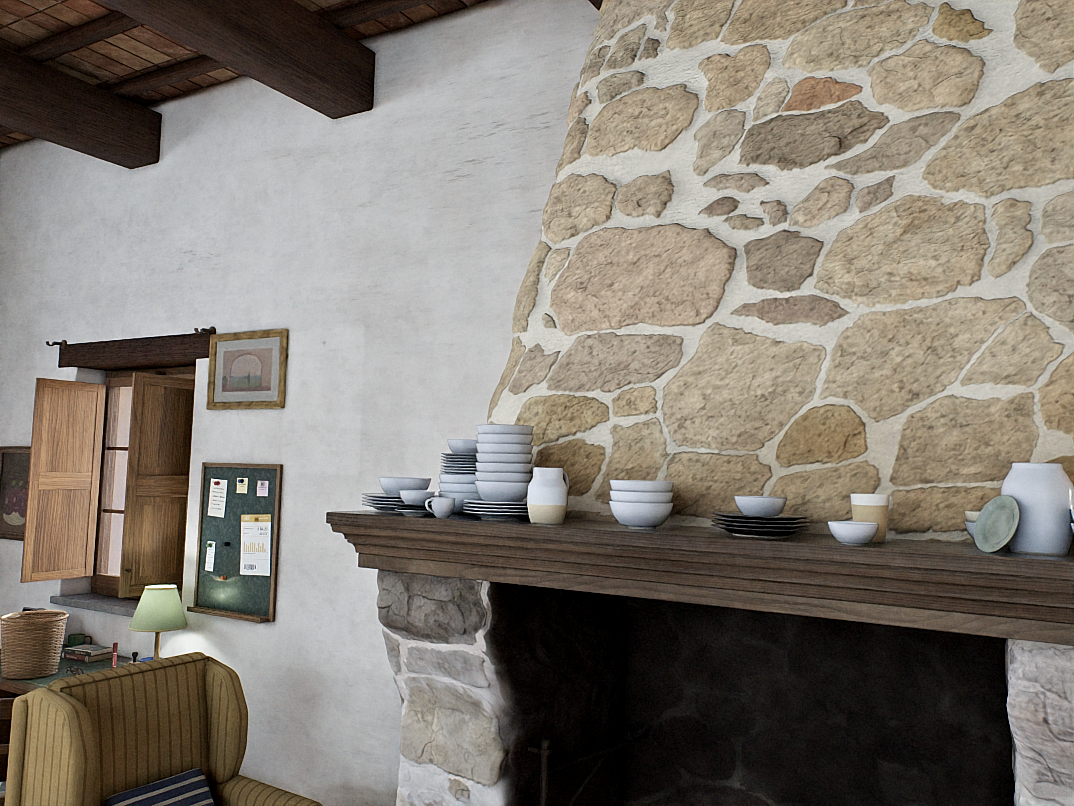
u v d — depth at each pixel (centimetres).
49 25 421.5
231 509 444.1
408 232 400.0
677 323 235.3
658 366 234.2
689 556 183.4
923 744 244.1
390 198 407.4
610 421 236.9
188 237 481.8
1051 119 202.4
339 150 427.2
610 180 263.9
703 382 225.2
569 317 253.6
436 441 381.7
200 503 455.5
